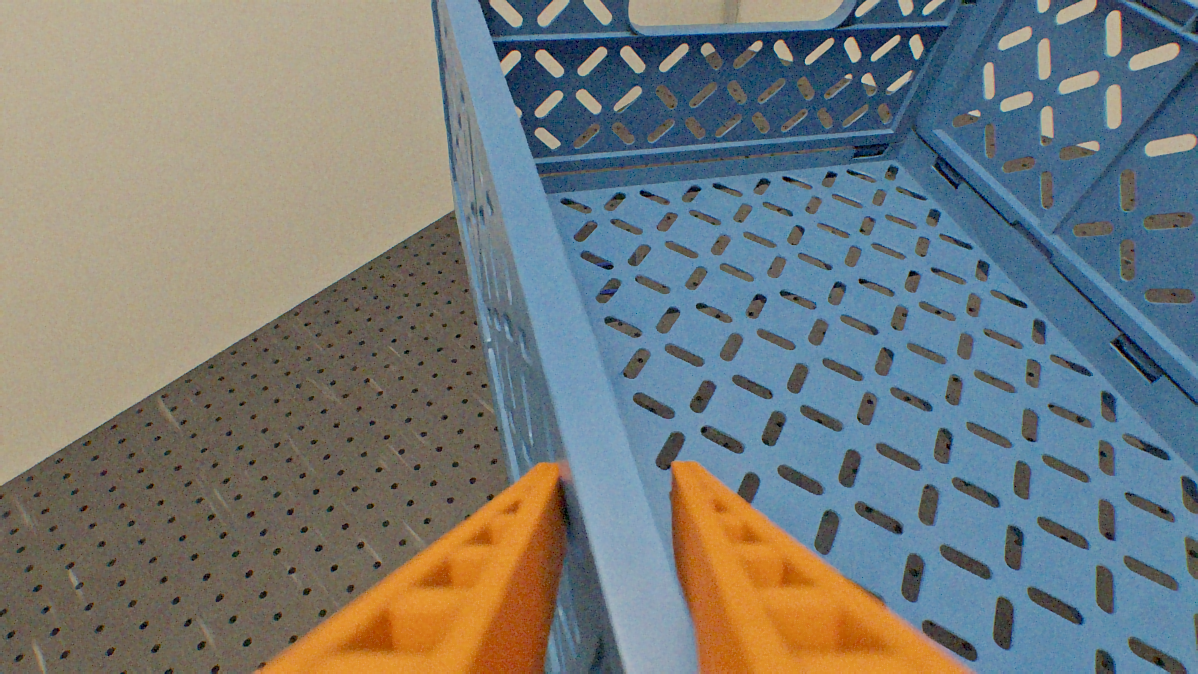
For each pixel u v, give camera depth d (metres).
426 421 0.595
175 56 0.516
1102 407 0.560
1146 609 0.192
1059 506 0.213
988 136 0.863
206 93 0.546
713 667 0.051
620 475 0.074
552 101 0.862
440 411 0.602
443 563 0.054
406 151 0.726
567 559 0.106
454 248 0.770
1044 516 0.210
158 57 0.508
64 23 0.457
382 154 0.705
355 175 0.692
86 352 0.575
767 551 0.055
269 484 0.559
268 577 0.501
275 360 0.662
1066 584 0.195
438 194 0.792
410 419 0.603
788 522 0.200
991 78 0.859
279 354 0.667
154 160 0.541
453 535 0.060
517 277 0.096
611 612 0.064
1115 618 0.189
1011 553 0.478
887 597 0.187
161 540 0.529
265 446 0.588
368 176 0.705
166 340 0.624
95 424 0.612
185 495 0.557
